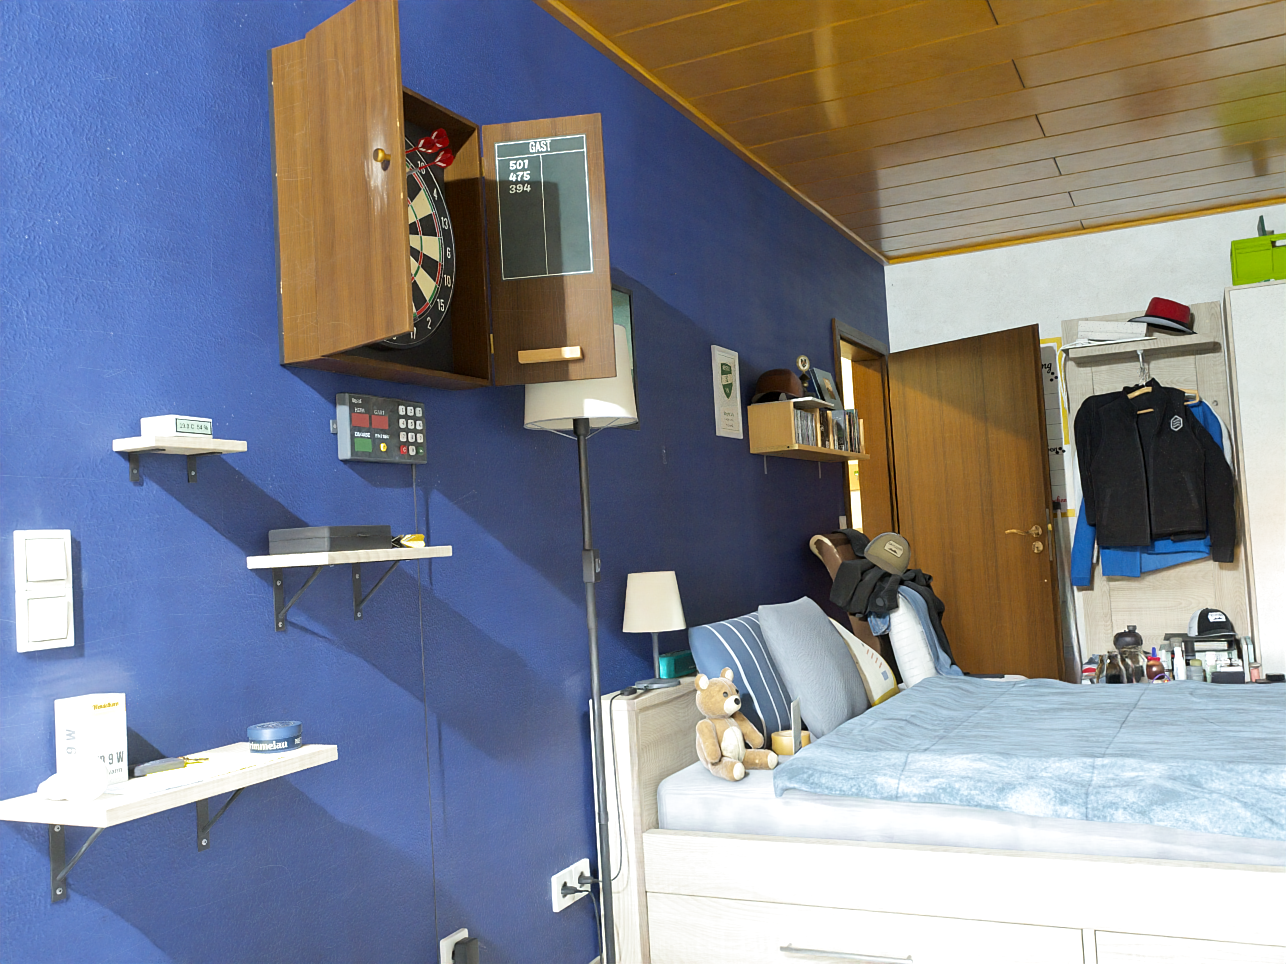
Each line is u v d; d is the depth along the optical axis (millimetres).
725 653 3152
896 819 2603
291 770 1694
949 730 3020
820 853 2617
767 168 4410
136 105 1782
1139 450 5321
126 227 1748
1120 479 5357
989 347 5496
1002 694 3591
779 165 4442
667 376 3513
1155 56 3589
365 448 2166
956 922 2487
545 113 2950
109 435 1692
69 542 1609
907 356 5866
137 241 1764
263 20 2049
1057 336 5797
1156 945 2317
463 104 2610
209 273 1890
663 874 2783
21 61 1609
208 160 1907
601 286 2424
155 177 1805
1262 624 4897
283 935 1926
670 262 3600
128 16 1781
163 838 1724
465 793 2417
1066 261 5786
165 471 1779
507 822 2549
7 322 1559
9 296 1565
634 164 3414
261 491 1957
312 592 2050
